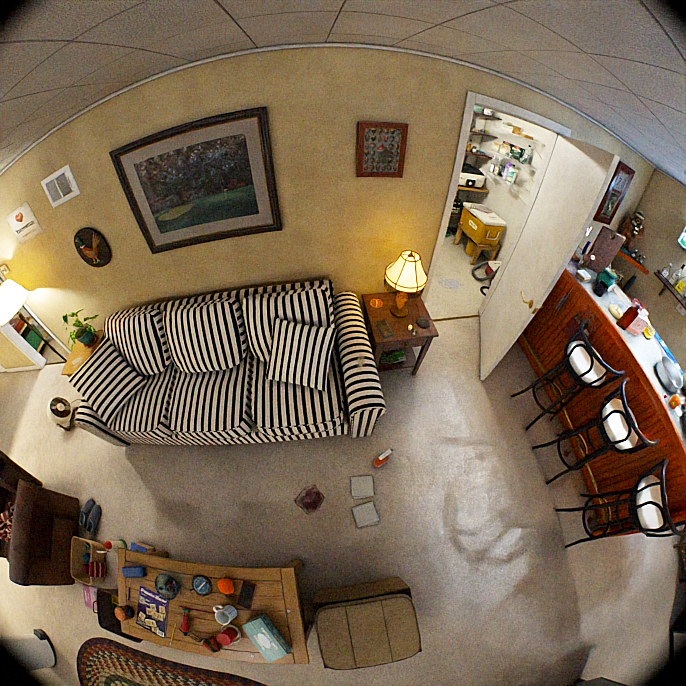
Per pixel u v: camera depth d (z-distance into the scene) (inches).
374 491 60.79
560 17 5.85
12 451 48.45
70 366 55.79
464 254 134.06
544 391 77.97
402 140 44.79
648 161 39.69
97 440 62.69
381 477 63.26
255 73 30.90
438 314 102.74
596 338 55.04
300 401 58.76
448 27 16.23
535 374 82.92
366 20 17.55
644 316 38.33
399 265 57.78
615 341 43.62
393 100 38.48
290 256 65.89
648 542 31.53
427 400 78.23
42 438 57.25
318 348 57.54
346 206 57.14
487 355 81.13
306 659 22.96
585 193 33.43
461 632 32.92
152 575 30.00
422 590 42.51
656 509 21.75
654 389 31.59
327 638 26.98
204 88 30.63
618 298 49.94
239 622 27.09
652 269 56.56
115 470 57.42
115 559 38.99
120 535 44.44
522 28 10.52
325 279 73.91
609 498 43.25
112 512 48.38
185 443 62.44
